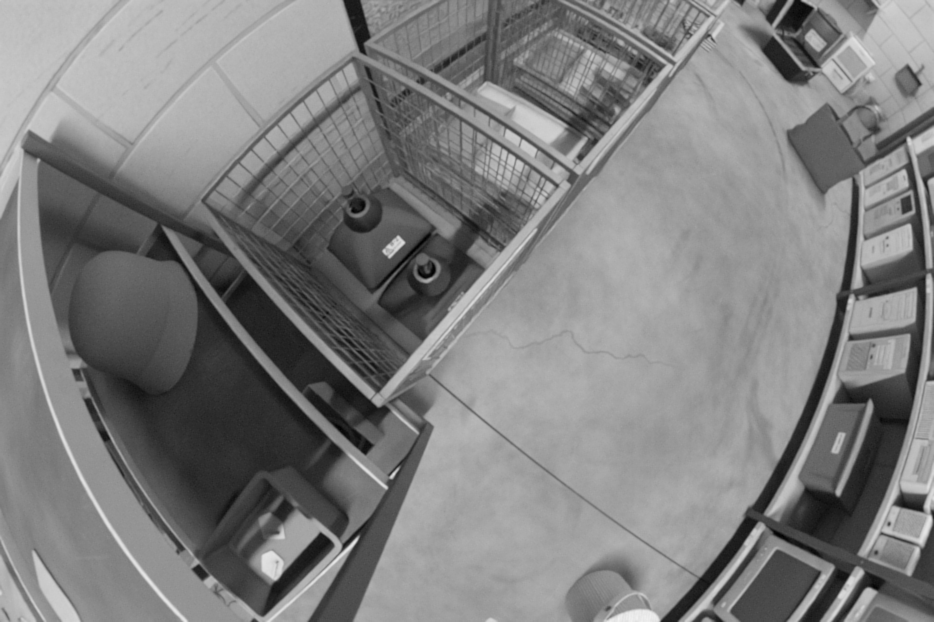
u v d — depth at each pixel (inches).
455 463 36.89
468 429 37.61
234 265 33.74
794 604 15.90
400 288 30.70
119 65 10.11
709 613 27.55
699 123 45.78
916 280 20.68
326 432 17.25
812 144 41.09
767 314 40.00
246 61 18.51
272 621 31.63
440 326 17.01
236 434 17.83
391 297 32.34
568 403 38.11
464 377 38.66
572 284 40.60
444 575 34.18
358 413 31.03
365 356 39.01
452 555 34.73
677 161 44.13
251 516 16.76
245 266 17.55
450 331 18.46
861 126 51.13
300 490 15.95
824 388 37.69
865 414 23.85
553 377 38.66
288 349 31.30
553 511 35.76
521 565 34.44
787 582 19.43
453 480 36.52
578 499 36.00
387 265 34.66
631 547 34.56
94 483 4.10
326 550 15.18
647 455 36.84
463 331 36.63
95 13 6.00
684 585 32.88
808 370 38.34
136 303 14.16
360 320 36.52
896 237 27.41
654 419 37.65
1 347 4.99
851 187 45.55
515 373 38.74
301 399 18.20
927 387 13.79
